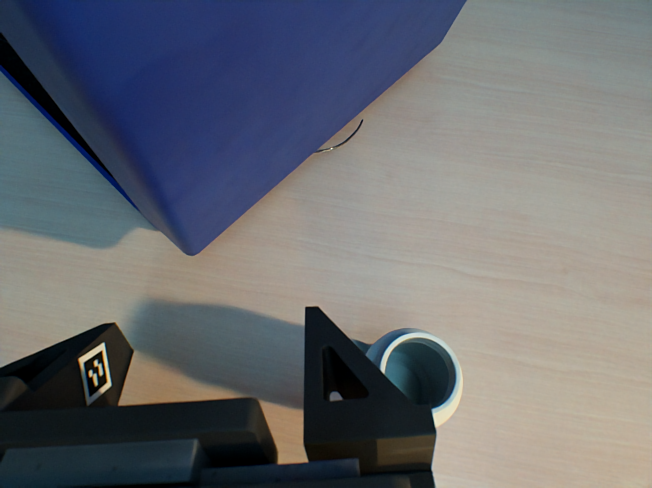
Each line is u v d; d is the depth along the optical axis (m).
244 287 0.298
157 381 0.275
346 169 0.332
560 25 0.389
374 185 0.327
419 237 0.312
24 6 0.072
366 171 0.332
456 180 0.329
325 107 0.232
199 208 0.204
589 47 0.380
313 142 0.267
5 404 0.096
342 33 0.174
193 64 0.116
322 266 0.303
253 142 0.192
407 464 0.118
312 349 0.130
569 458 0.258
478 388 0.273
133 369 0.277
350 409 0.114
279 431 0.264
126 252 0.307
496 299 0.295
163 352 0.281
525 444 0.261
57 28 0.078
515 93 0.360
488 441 0.262
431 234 0.312
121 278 0.300
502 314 0.291
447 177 0.330
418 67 0.370
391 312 0.291
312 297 0.295
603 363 0.279
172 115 0.127
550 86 0.363
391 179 0.329
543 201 0.322
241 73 0.139
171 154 0.144
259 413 0.092
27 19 0.076
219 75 0.130
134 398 0.271
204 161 0.168
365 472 0.121
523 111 0.353
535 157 0.337
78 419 0.091
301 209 0.320
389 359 0.279
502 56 0.375
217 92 0.136
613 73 0.369
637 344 0.283
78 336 0.137
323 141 0.284
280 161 0.245
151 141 0.129
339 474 0.086
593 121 0.350
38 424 0.091
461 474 0.255
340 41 0.179
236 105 0.153
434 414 0.189
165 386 0.274
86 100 0.100
